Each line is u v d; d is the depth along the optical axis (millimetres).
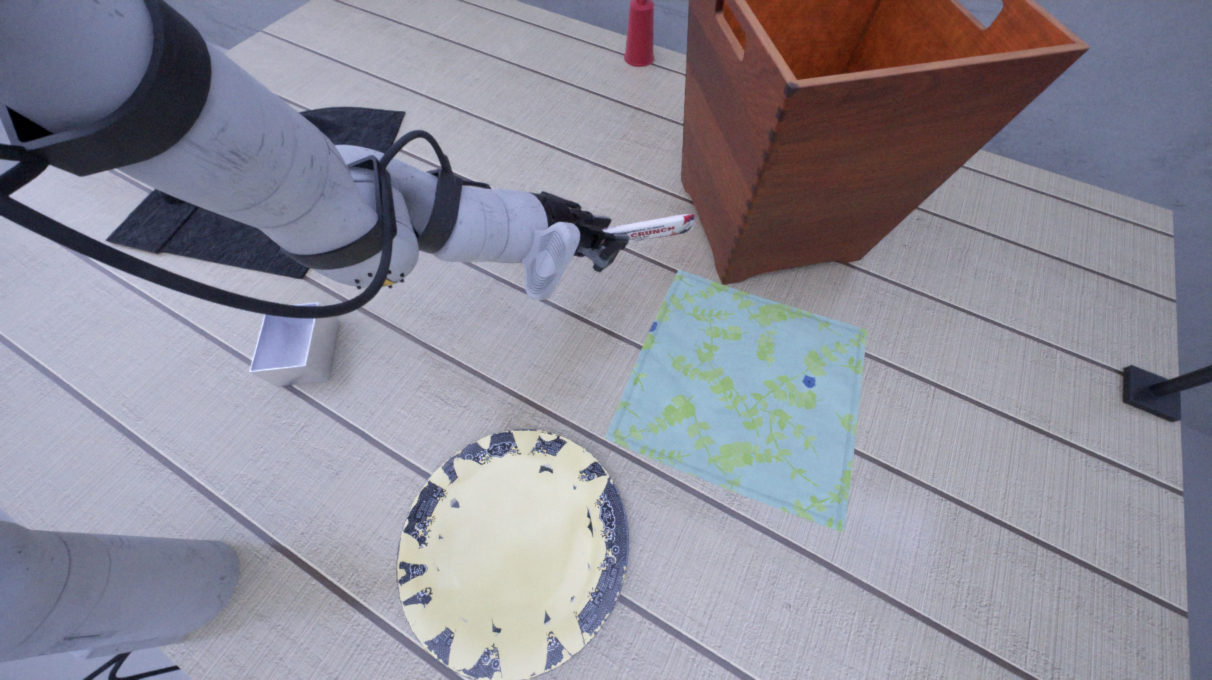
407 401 582
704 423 570
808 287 669
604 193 755
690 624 470
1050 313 651
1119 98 857
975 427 571
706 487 534
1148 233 723
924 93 396
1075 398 590
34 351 611
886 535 511
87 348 614
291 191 227
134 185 756
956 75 384
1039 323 643
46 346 615
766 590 485
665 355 614
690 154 678
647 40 882
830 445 558
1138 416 579
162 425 565
